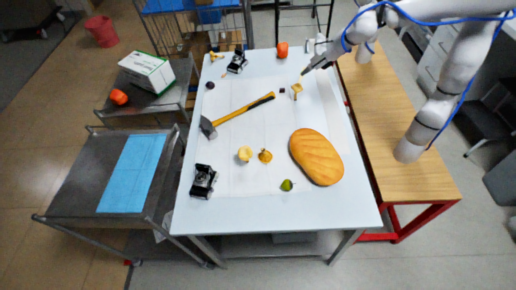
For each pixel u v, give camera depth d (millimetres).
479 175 1804
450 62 744
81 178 1046
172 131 1111
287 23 3327
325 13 3405
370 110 1316
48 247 1745
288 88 1278
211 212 907
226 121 1174
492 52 1662
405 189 1036
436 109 861
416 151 1025
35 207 1948
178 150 1210
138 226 1003
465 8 613
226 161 1036
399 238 1458
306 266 1538
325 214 868
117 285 1561
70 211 957
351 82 1461
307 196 914
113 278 1587
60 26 3835
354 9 3405
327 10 3450
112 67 3039
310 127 1111
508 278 1415
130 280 1570
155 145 1115
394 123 1250
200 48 2253
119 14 3919
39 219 923
